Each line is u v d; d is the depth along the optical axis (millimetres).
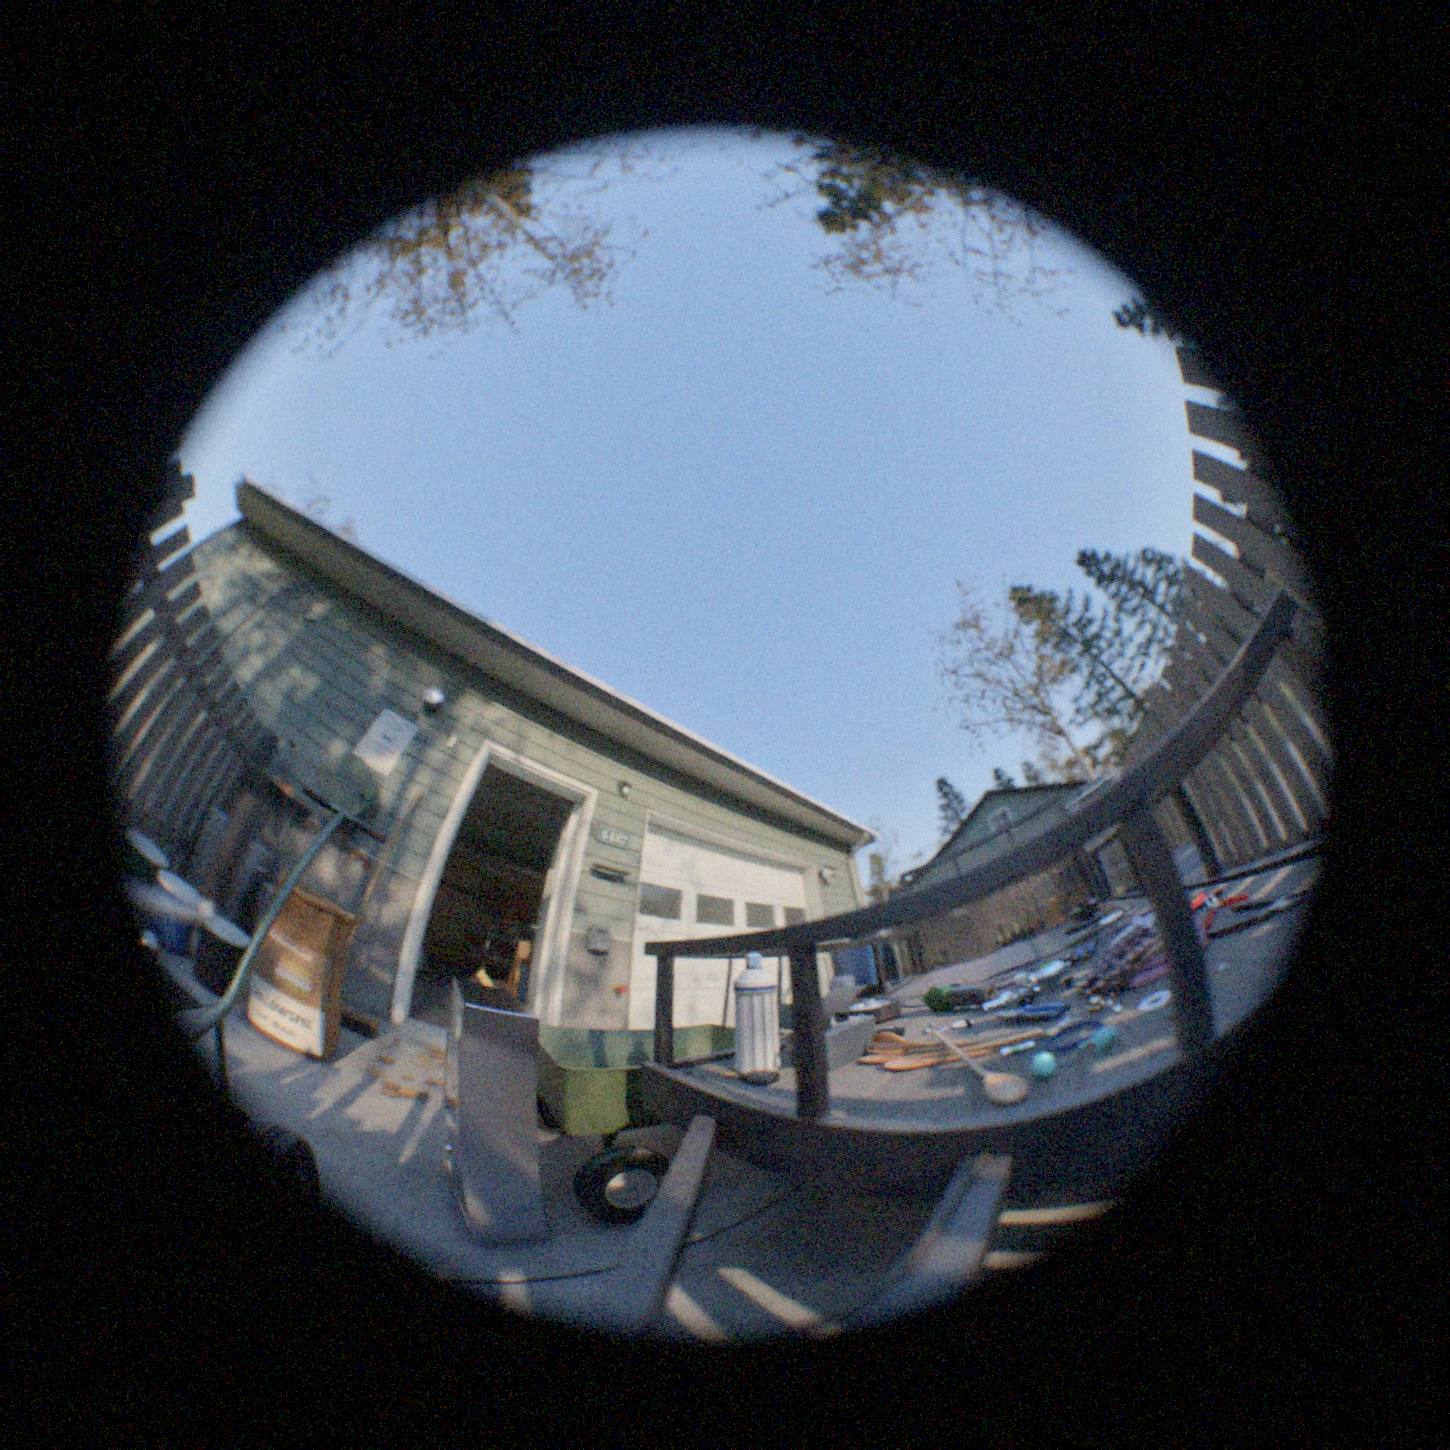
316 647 1031
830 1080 300
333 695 1114
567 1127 261
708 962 2441
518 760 2109
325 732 1007
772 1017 473
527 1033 335
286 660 781
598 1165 188
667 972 565
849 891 4417
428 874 1242
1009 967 616
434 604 1713
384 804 1222
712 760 3202
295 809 677
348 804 902
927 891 265
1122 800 128
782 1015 1998
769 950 379
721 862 3291
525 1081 262
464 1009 284
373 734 1312
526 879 7502
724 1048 880
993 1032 256
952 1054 240
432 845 1369
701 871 3038
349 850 902
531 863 4287
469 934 3436
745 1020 468
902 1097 186
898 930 3644
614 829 2443
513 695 2377
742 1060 408
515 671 2276
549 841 5205
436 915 3490
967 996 447
